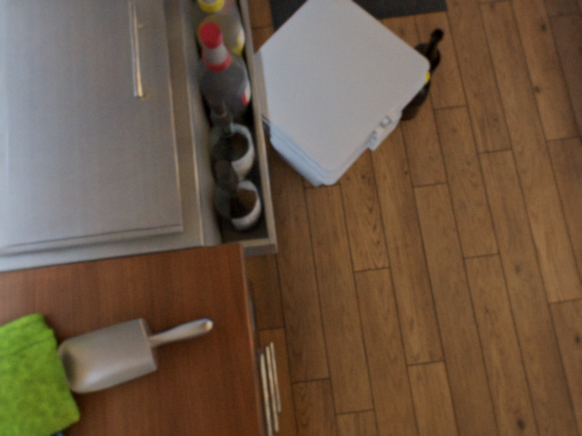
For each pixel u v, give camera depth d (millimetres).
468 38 1683
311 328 1478
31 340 668
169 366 687
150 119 752
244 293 708
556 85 1647
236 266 716
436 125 1617
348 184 1573
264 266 1516
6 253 703
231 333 696
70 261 718
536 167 1587
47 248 705
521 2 1713
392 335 1474
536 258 1525
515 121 1620
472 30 1689
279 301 1494
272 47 1122
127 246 722
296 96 1097
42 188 728
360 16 1139
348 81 1105
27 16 788
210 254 720
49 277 712
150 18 788
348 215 1551
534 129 1614
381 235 1538
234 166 874
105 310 702
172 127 749
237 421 672
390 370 1453
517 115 1624
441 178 1578
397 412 1429
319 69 1111
